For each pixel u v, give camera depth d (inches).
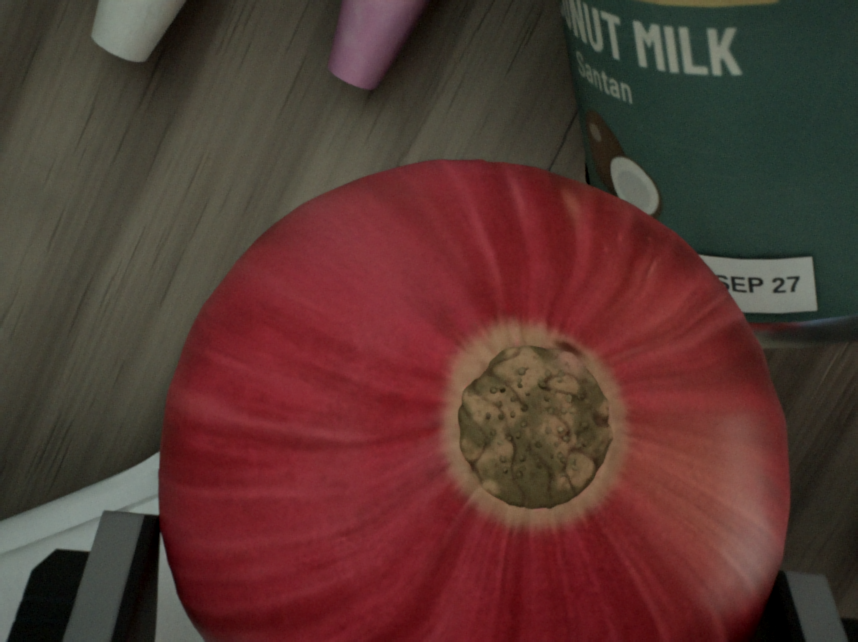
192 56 13.03
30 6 12.51
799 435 16.44
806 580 8.91
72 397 14.02
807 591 8.82
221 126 13.35
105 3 12.22
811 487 16.78
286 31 13.15
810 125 11.41
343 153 13.75
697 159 11.78
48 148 13.02
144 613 8.66
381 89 13.60
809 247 11.89
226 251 13.83
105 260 13.57
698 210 12.00
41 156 13.04
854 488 16.95
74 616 8.09
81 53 12.77
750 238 11.95
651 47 11.50
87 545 13.36
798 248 11.90
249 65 13.19
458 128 13.94
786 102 11.34
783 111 11.37
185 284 13.86
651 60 11.56
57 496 14.39
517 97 13.97
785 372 16.05
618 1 11.48
